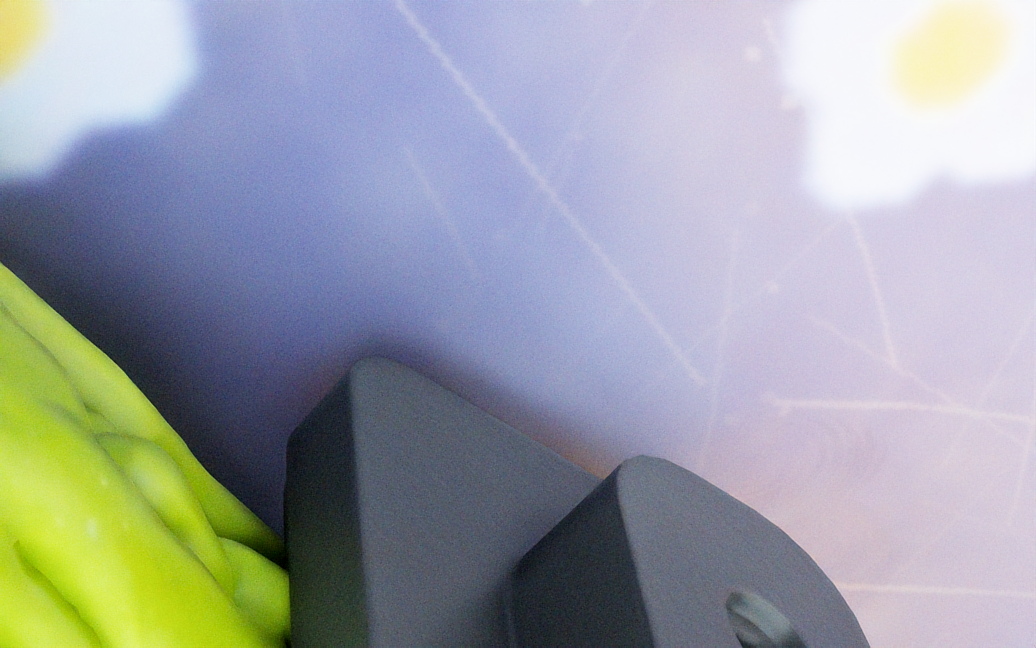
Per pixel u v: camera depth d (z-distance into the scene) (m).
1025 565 0.109
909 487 0.103
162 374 0.089
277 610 0.071
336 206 0.085
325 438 0.077
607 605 0.068
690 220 0.088
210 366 0.089
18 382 0.061
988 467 0.103
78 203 0.082
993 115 0.087
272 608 0.071
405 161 0.084
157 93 0.079
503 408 0.094
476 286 0.089
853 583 0.107
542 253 0.088
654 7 0.080
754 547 0.077
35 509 0.059
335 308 0.088
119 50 0.078
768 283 0.091
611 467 0.098
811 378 0.096
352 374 0.079
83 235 0.083
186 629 0.063
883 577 0.107
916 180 0.089
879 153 0.087
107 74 0.078
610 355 0.093
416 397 0.082
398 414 0.079
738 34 0.082
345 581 0.069
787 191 0.088
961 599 0.110
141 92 0.079
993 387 0.099
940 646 0.113
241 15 0.078
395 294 0.088
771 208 0.088
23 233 0.083
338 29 0.079
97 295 0.086
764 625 0.074
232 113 0.081
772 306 0.092
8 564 0.058
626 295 0.091
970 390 0.098
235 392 0.091
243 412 0.092
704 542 0.074
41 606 0.059
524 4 0.079
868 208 0.089
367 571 0.068
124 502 0.062
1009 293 0.094
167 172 0.082
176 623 0.063
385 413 0.078
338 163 0.083
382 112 0.082
